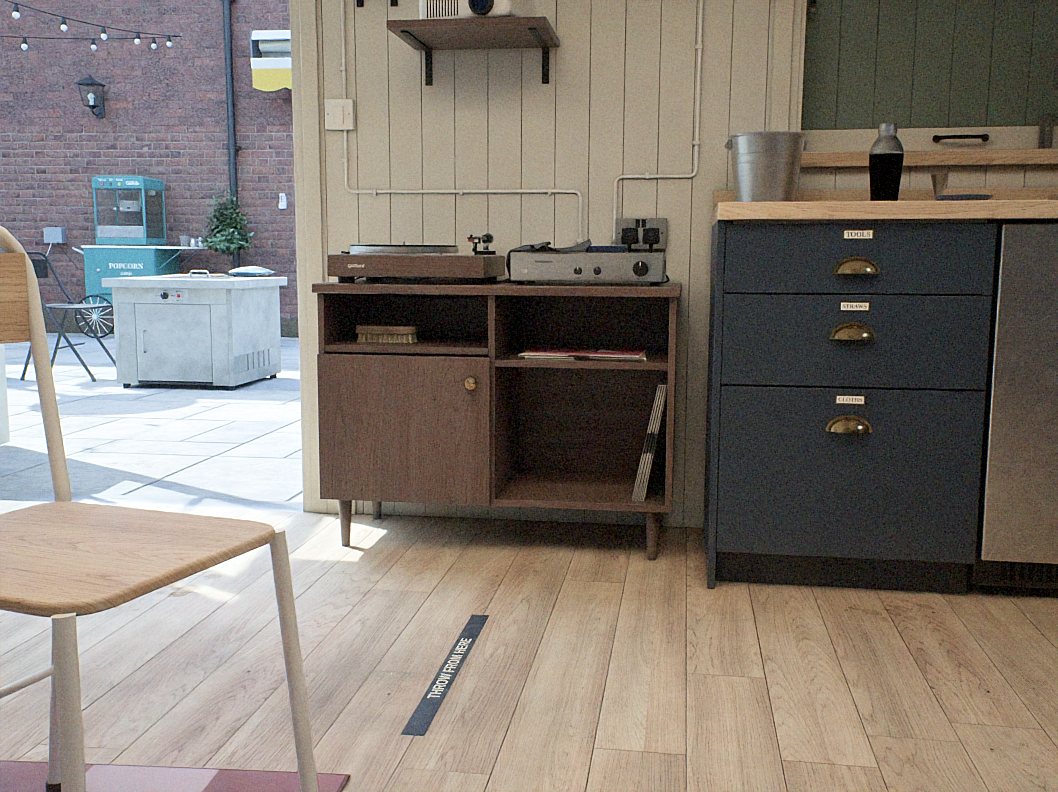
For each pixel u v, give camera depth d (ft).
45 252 33.705
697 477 10.215
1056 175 9.412
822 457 8.141
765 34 9.599
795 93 9.615
